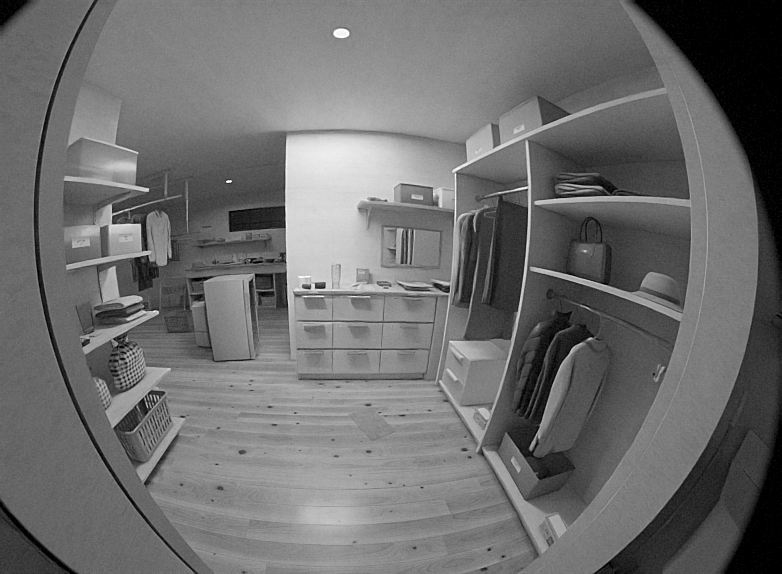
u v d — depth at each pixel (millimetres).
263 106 1361
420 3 356
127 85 656
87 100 525
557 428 858
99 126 709
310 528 990
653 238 438
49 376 150
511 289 1319
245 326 2528
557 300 1015
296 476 1294
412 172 2000
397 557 832
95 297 1044
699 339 125
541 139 676
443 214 2046
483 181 1532
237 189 4063
